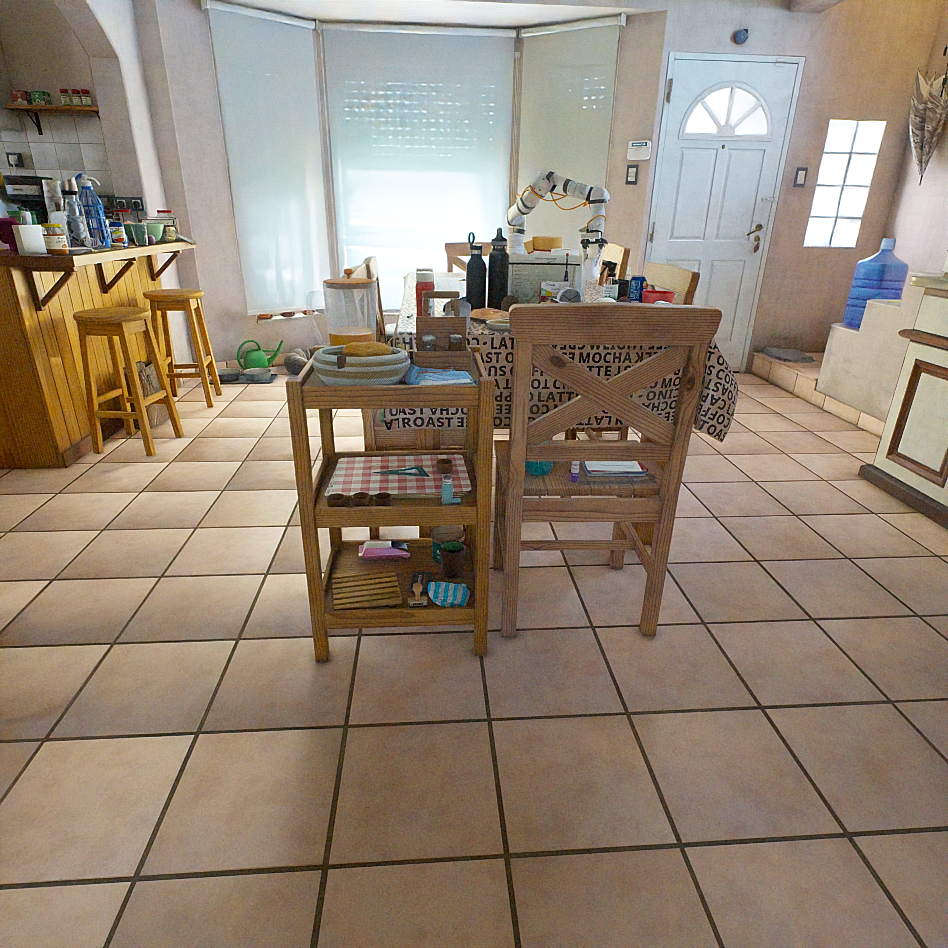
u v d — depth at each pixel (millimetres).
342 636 1741
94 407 2898
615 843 1179
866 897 1093
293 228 4418
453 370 1580
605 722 1459
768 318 4562
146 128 3702
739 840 1191
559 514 1599
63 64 3638
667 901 1081
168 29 3632
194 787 1279
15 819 1206
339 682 1569
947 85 3756
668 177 4127
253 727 1429
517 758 1359
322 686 1555
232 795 1263
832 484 2778
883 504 2591
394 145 4406
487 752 1373
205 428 3352
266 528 2316
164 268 3723
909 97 4043
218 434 3265
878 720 1478
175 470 2811
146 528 2305
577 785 1297
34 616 1801
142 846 1159
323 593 1582
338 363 1371
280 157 4212
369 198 4530
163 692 1527
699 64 3880
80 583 1961
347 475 1668
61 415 2796
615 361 1893
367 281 1508
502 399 1919
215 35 3755
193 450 3045
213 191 4053
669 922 1049
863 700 1538
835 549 2238
